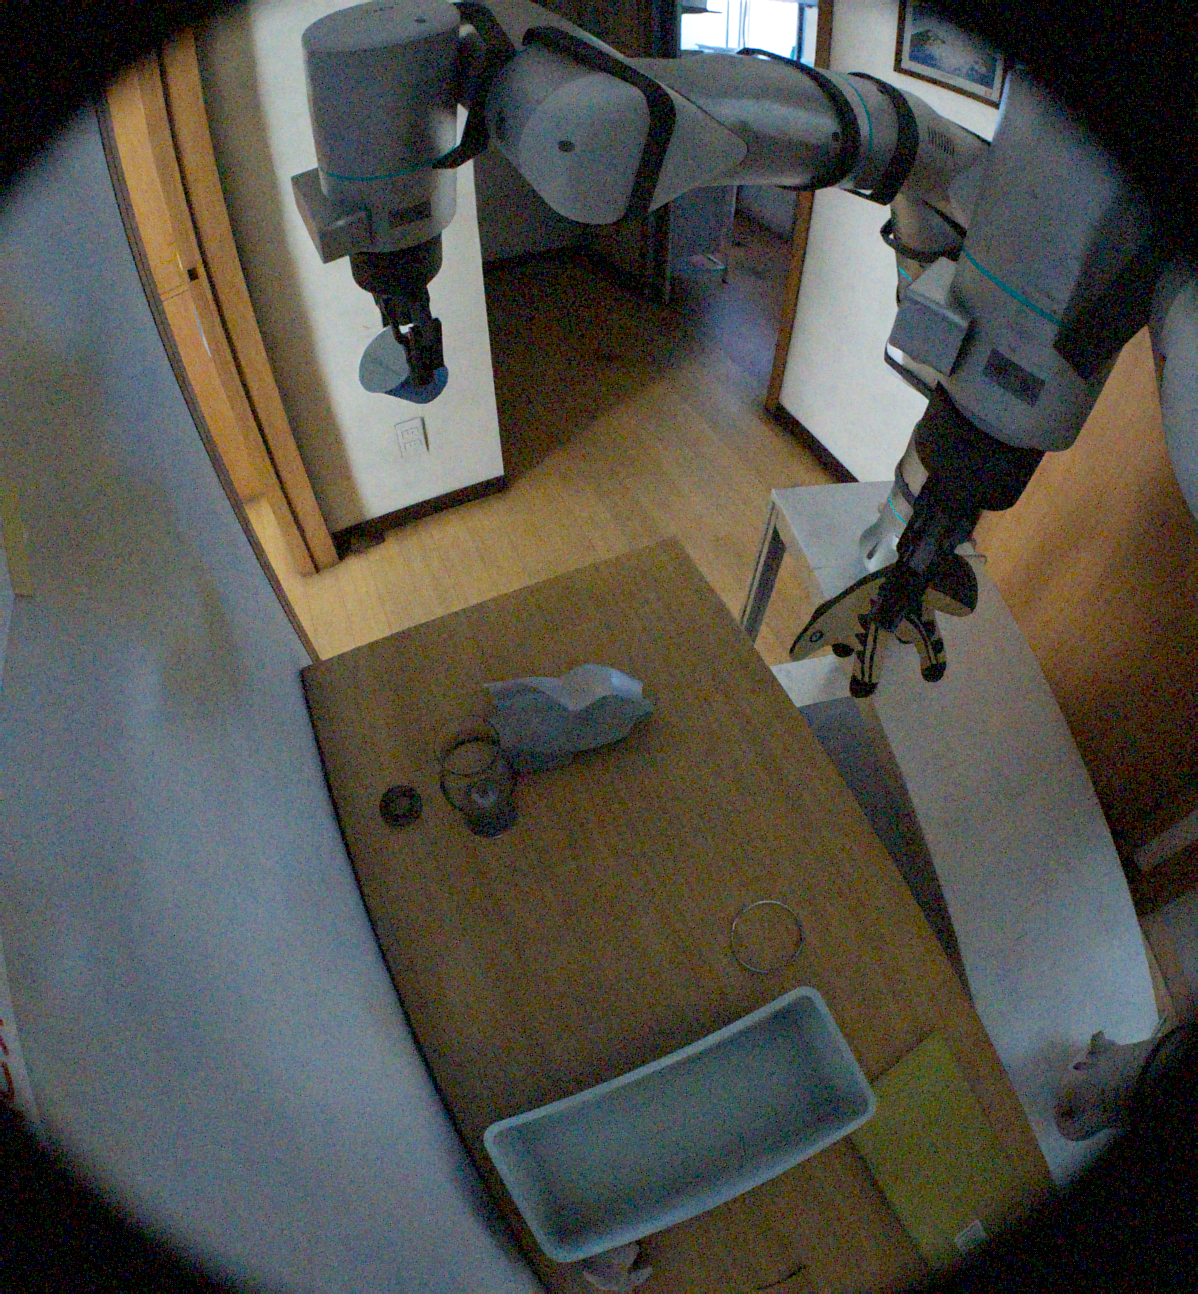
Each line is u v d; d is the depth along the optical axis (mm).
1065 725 851
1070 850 735
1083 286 184
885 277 1601
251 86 880
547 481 2229
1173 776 1187
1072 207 160
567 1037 513
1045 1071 556
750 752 667
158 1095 139
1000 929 687
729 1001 526
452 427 1926
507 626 761
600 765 664
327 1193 198
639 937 565
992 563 1729
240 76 845
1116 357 212
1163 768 1223
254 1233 130
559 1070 495
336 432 1758
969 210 385
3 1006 92
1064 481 1353
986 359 247
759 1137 445
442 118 312
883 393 1851
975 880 730
